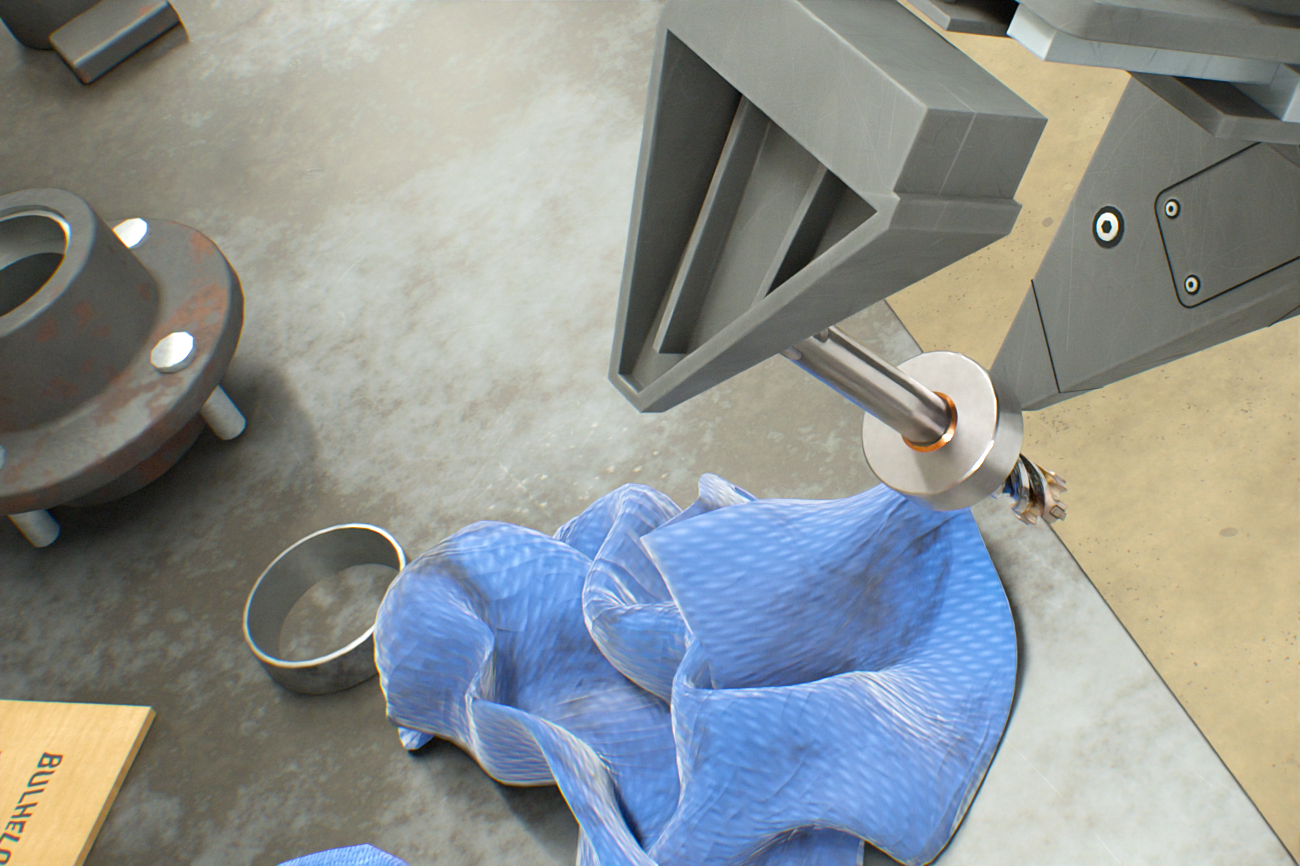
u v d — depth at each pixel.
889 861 0.873
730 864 0.867
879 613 0.916
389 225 1.165
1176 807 0.852
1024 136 0.437
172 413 1.061
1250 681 1.986
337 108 1.232
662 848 0.869
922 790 0.866
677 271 0.499
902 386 0.538
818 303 0.459
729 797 0.863
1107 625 0.906
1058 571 0.928
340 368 1.115
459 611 0.919
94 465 1.052
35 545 1.095
